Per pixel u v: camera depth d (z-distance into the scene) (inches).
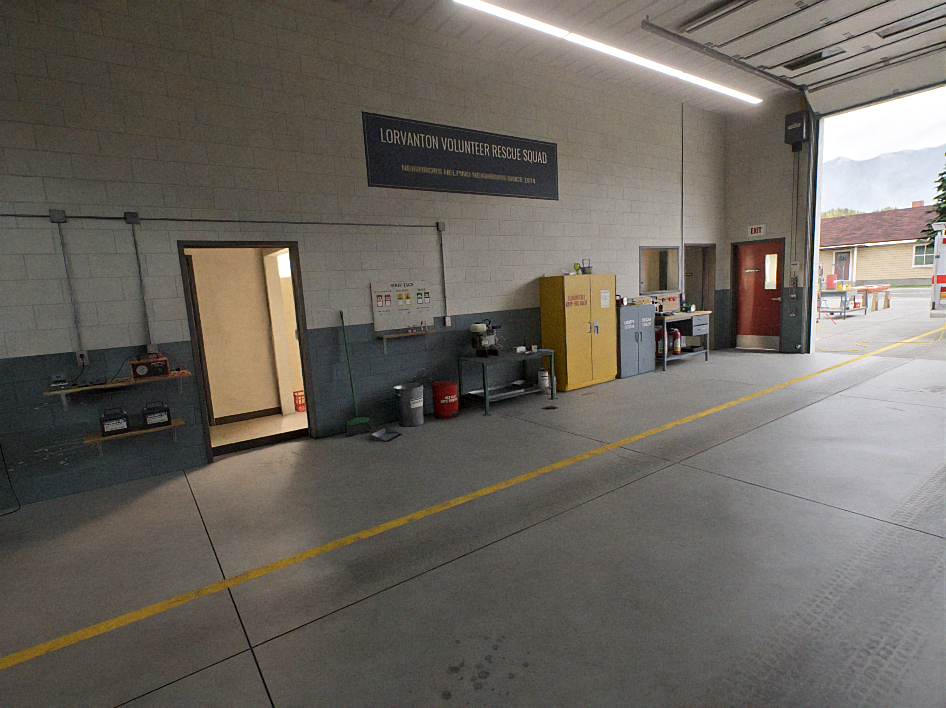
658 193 339.87
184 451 185.18
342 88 208.06
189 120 177.26
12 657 89.30
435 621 92.43
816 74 297.01
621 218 319.47
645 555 110.28
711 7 223.87
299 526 133.81
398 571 109.61
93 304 165.78
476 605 96.38
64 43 156.06
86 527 140.75
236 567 115.10
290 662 84.17
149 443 178.45
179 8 172.74
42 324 158.66
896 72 284.79
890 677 74.09
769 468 154.53
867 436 178.10
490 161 255.28
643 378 302.43
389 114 221.21
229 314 246.95
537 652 83.20
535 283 280.79
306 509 144.23
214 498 156.19
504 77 256.18
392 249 227.59
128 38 165.25
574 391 277.81
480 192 253.27
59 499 162.78
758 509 128.47
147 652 88.61
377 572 109.69
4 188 150.89
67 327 162.34
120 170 166.97
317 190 205.59
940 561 101.85
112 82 163.78
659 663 79.32
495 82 253.16
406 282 232.32
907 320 521.69
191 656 86.97
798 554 107.26
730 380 282.85
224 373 247.89
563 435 199.60
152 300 175.34
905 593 92.65
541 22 224.36
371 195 219.49
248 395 255.35
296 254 202.53
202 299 239.48
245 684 79.93
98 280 166.02
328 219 209.27
